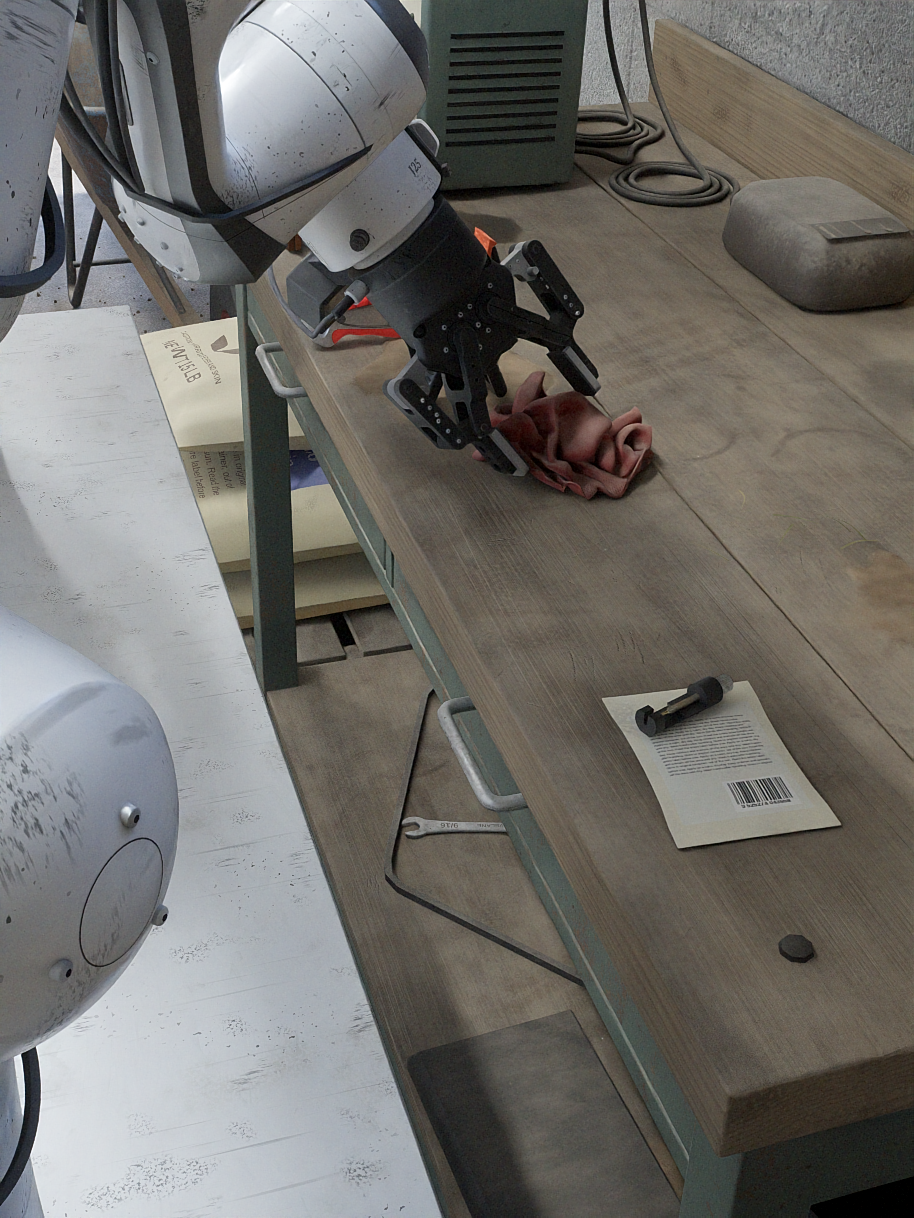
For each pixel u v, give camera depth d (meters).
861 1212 1.262
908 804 0.755
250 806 0.886
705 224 1.436
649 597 0.903
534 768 0.784
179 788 0.897
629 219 1.443
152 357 2.160
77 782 0.338
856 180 1.388
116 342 1.413
